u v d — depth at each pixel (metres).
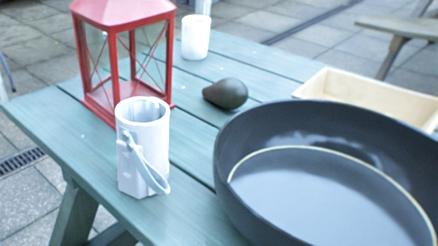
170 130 0.685
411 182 0.520
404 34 1.879
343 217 0.489
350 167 0.572
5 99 2.178
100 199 0.558
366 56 2.670
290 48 2.837
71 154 0.634
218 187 0.464
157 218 0.506
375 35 3.011
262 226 0.392
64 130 0.698
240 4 3.859
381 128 0.554
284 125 0.616
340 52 2.744
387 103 0.682
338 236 0.464
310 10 3.615
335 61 2.615
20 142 1.932
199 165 0.597
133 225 0.500
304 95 0.694
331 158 0.592
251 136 0.606
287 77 0.849
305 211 0.501
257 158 0.599
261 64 0.908
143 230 0.489
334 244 0.454
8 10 4.004
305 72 0.862
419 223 0.476
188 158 0.613
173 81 0.853
